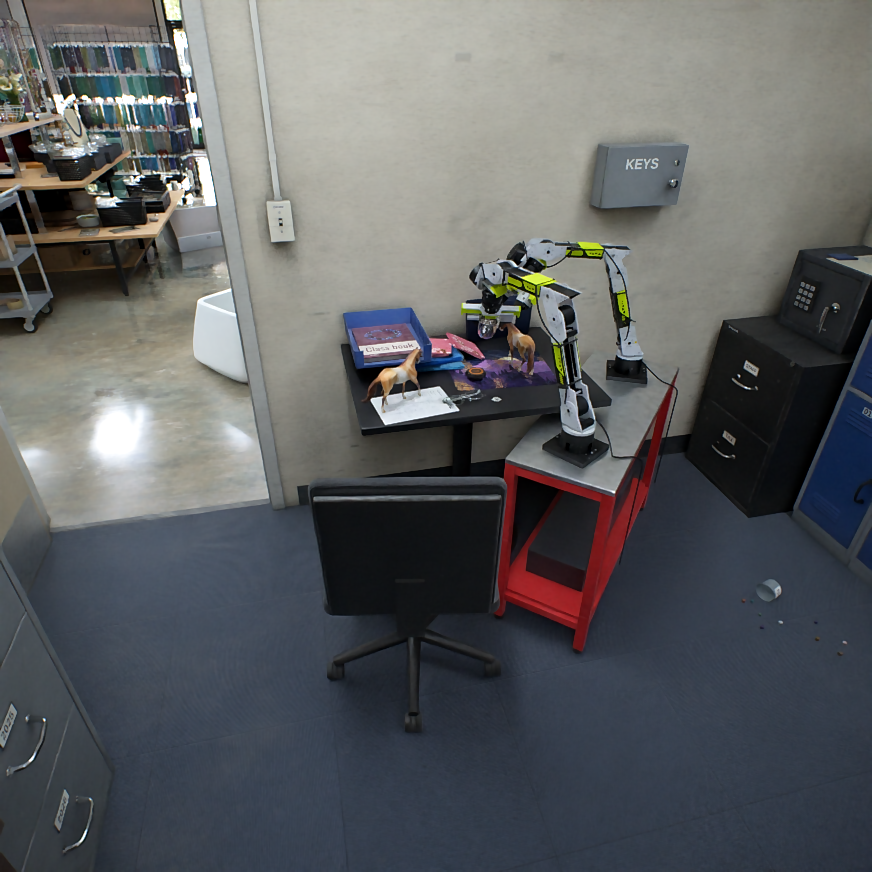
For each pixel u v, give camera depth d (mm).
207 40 1691
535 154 2061
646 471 2475
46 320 4411
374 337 2090
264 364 2238
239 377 3480
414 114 1911
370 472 2607
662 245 2352
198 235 5951
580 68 1950
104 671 1907
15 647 1216
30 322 4162
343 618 2088
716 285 2506
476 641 2007
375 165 1964
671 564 2312
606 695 1839
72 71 7327
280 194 1945
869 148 2334
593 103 2016
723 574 2268
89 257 5324
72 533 2454
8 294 4412
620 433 1848
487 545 1343
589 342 2511
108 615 2097
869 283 2107
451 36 1822
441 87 1888
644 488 2496
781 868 1449
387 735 1729
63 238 4452
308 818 1541
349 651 1866
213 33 1688
